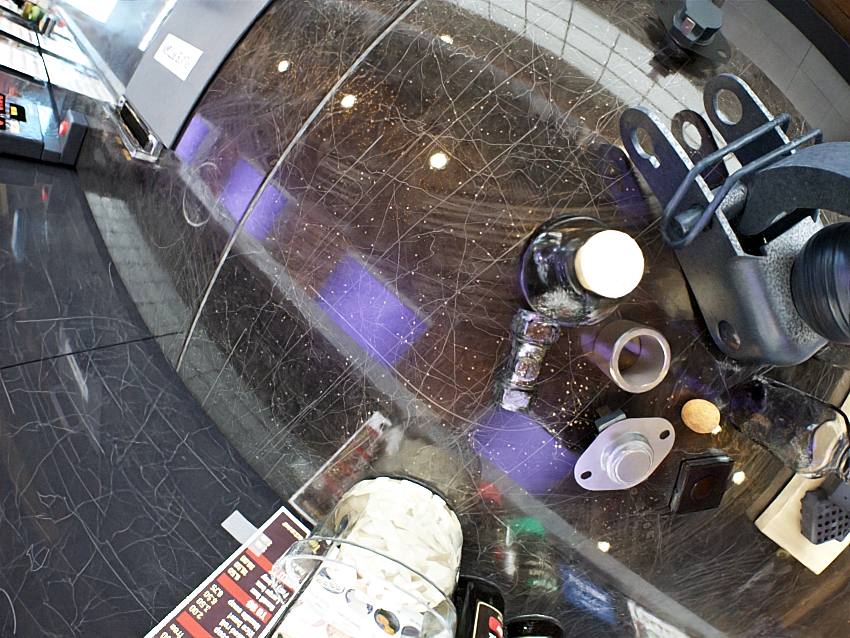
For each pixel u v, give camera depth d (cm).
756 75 10.5
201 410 24.4
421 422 18.7
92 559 9.1
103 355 19.2
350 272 18.4
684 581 16.0
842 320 5.5
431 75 15.7
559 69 14.0
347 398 19.6
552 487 17.5
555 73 14.1
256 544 17.9
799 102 51.1
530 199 15.7
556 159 15.0
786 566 13.3
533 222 15.8
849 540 10.3
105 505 12.0
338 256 18.5
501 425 17.7
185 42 19.0
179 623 9.8
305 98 17.6
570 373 16.4
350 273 18.4
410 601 15.9
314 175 18.1
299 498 22.2
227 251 20.6
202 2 18.1
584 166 14.7
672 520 15.9
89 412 15.1
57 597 6.2
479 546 19.2
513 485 18.0
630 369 15.3
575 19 13.1
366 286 18.3
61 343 15.9
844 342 5.8
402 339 18.3
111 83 23.5
